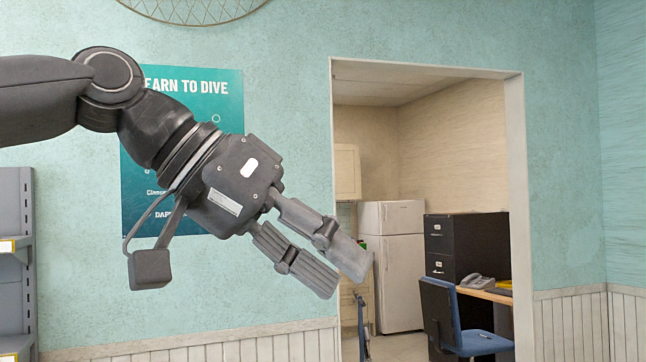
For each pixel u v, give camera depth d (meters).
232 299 1.867
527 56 2.411
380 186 6.035
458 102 4.997
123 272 1.736
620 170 2.463
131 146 0.365
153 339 1.757
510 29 2.379
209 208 0.379
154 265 0.330
